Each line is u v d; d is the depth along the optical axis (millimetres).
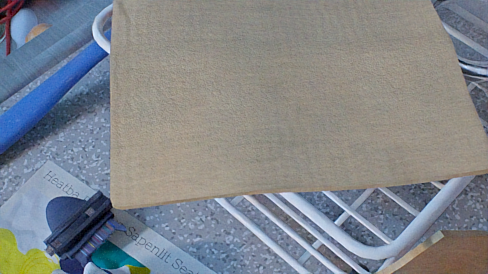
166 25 399
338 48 396
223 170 345
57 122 517
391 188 484
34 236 464
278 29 405
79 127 515
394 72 388
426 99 377
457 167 346
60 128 514
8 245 460
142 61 381
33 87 536
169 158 351
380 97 379
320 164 351
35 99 498
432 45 396
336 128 366
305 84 381
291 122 366
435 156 353
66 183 487
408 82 384
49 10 813
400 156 355
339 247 459
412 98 378
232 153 351
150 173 348
